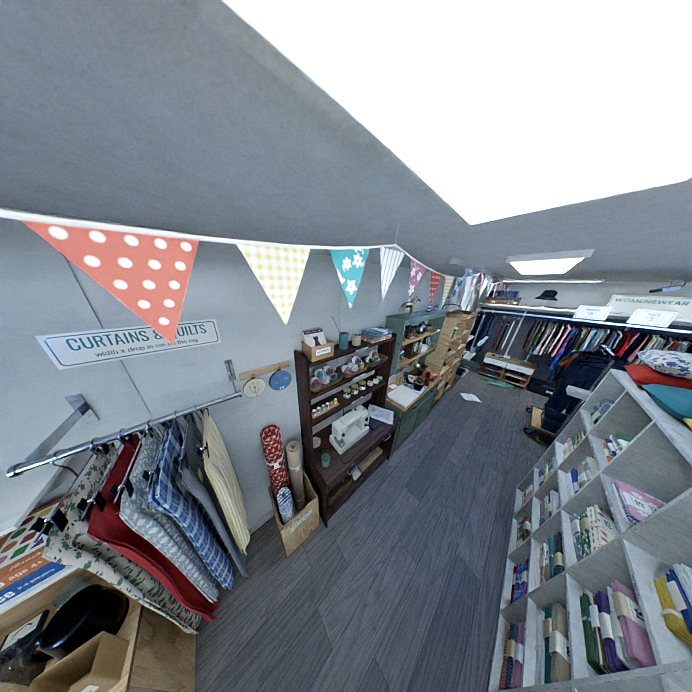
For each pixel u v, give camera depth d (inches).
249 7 3.66
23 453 21.29
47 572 18.94
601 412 43.43
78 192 13.67
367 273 52.60
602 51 4.18
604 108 5.56
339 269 15.78
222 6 3.58
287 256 12.52
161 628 29.84
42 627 24.34
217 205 16.17
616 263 41.67
